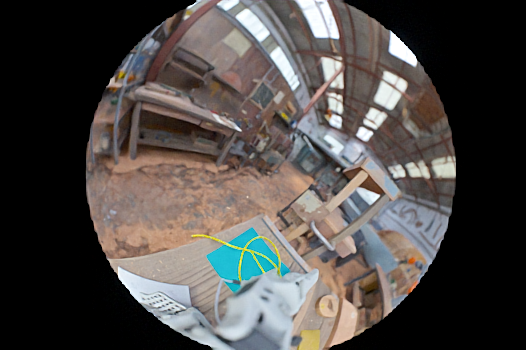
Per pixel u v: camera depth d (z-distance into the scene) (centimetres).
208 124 121.7
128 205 46.9
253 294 5.3
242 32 86.7
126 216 40.3
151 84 55.4
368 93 385.2
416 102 102.6
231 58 117.3
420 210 323.3
